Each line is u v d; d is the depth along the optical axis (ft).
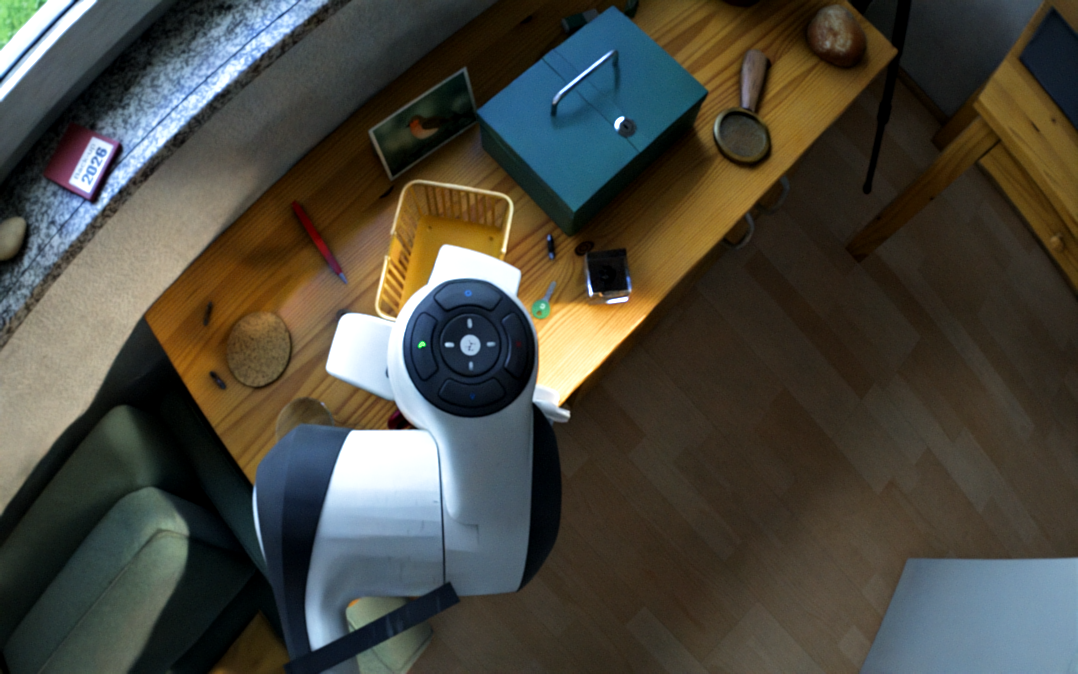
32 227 2.082
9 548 2.657
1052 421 5.479
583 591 5.039
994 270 5.794
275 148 2.903
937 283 5.726
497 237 3.037
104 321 2.687
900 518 5.237
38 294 2.067
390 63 3.107
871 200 5.874
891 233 5.075
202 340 2.895
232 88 2.258
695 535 5.164
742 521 5.199
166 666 3.195
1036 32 3.498
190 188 2.611
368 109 3.178
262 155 2.863
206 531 3.016
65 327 2.466
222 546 3.141
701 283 5.616
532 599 5.011
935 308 5.670
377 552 1.216
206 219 2.851
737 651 4.964
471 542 1.250
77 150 2.124
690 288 5.333
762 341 5.528
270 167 2.975
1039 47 3.503
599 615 5.001
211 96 2.217
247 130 2.656
